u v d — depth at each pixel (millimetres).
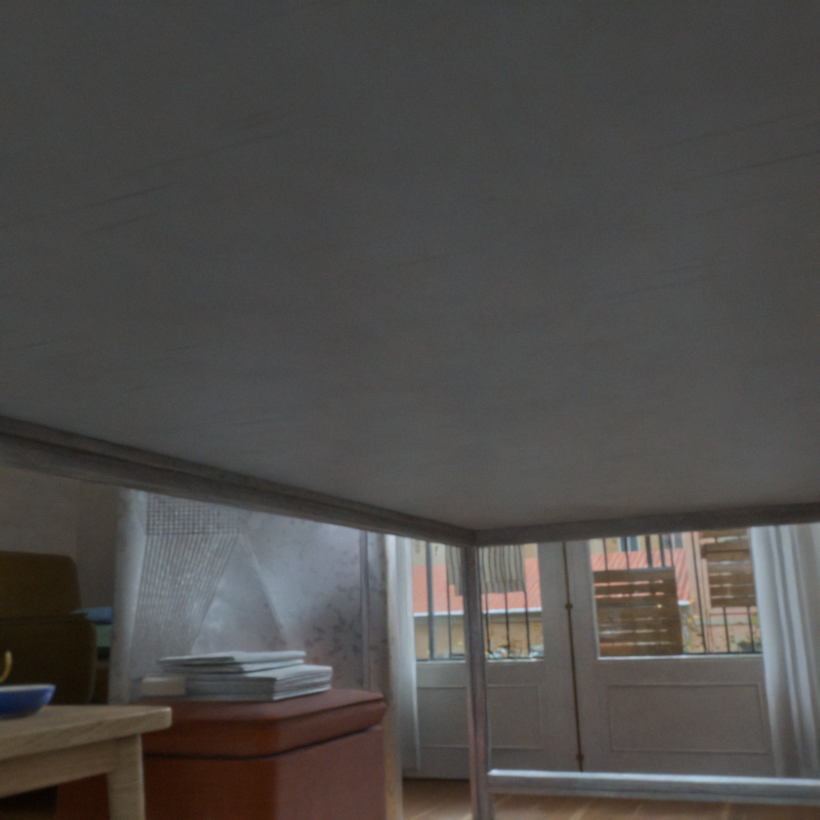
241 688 1342
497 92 306
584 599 2737
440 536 1600
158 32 269
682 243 437
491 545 1756
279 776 1206
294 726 1251
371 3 260
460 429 840
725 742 2497
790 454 1048
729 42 284
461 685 2834
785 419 853
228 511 1996
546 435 884
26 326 517
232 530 1986
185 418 755
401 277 466
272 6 259
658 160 356
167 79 292
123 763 956
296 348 578
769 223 418
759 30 279
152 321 517
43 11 258
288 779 1226
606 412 794
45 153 333
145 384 647
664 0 263
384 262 446
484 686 1723
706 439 936
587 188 377
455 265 453
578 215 402
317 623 1962
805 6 269
